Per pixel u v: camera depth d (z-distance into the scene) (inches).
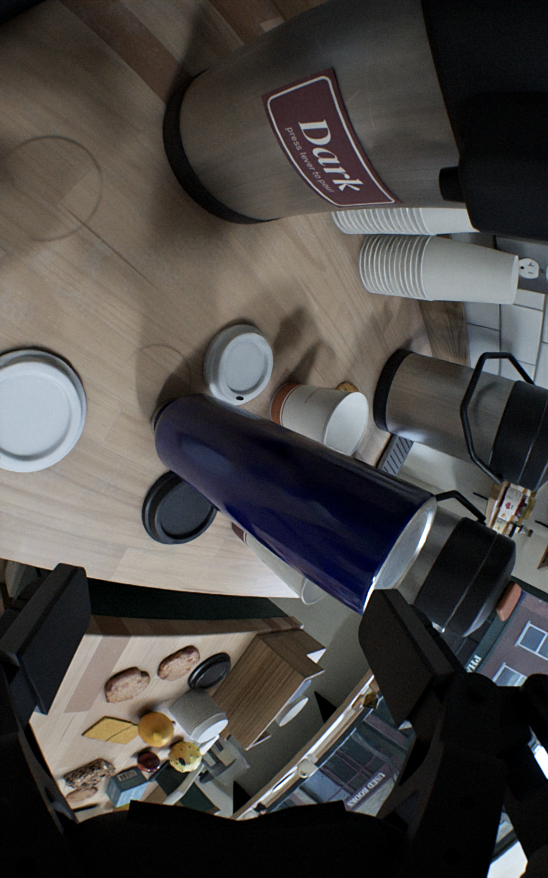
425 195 5.75
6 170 5.32
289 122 5.21
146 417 11.32
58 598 2.58
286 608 78.08
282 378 15.38
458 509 66.46
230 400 13.21
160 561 14.01
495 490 30.71
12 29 2.84
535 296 15.37
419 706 2.33
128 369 10.24
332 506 6.03
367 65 3.40
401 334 22.15
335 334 16.96
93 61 4.96
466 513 65.14
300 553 6.31
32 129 5.16
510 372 23.17
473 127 2.81
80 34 4.14
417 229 11.87
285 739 62.32
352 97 4.07
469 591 13.87
